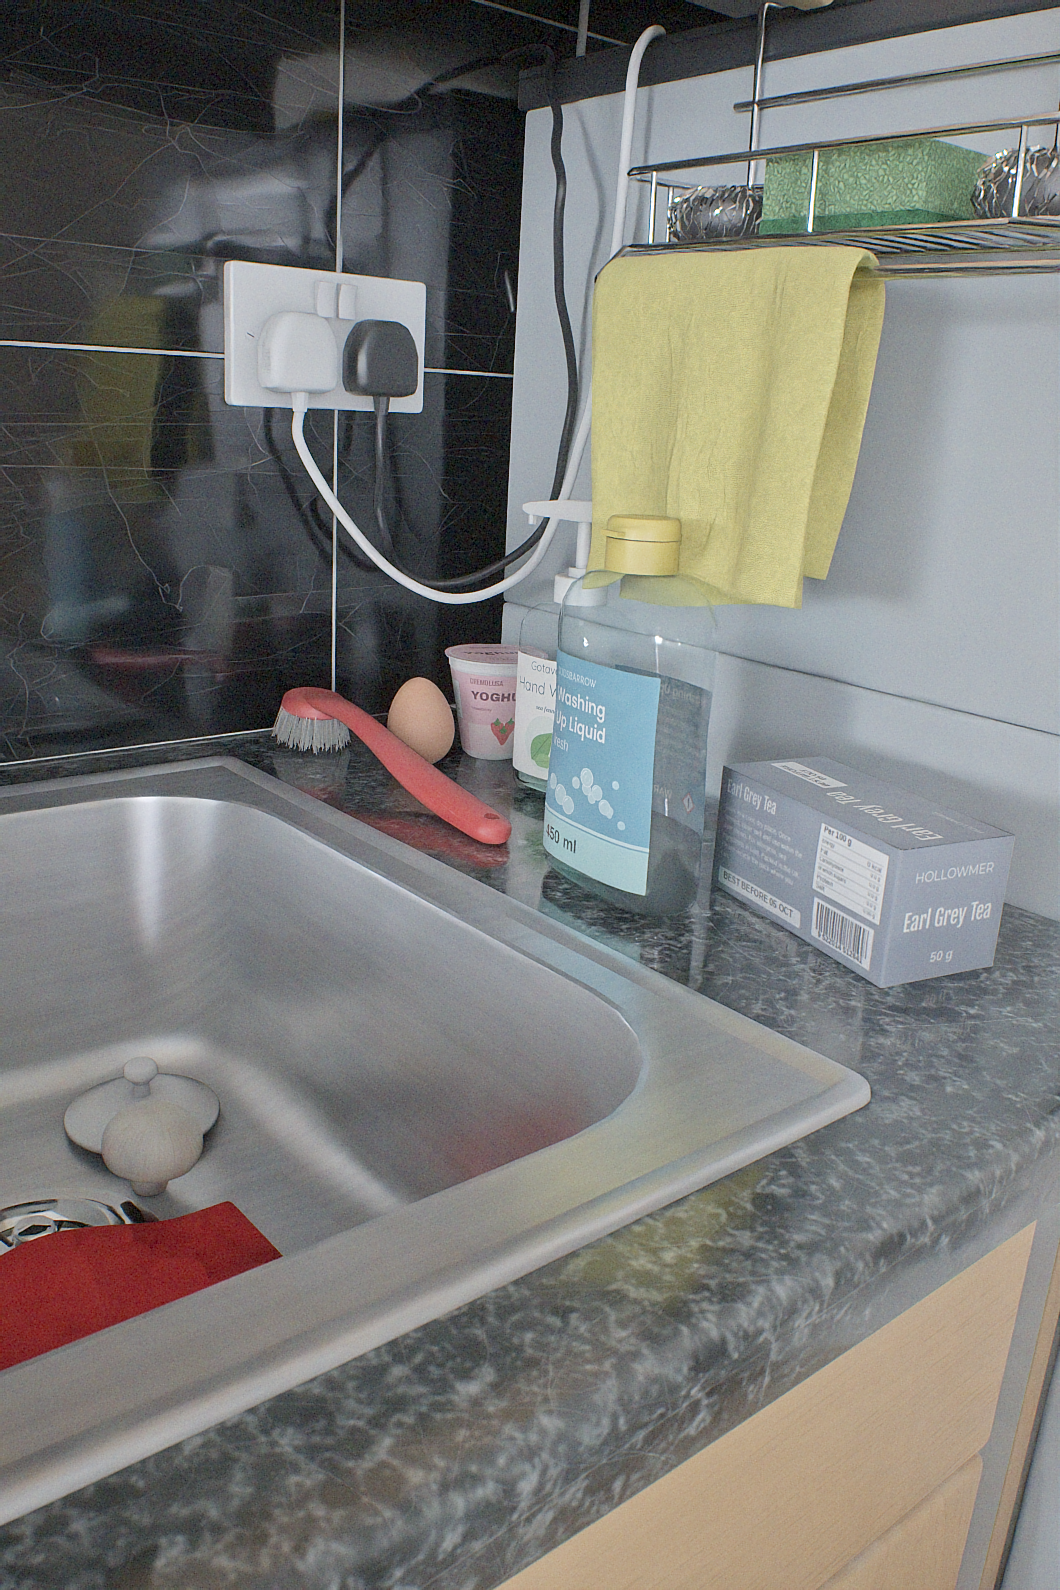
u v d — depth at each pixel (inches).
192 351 30.49
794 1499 16.53
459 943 22.70
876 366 25.93
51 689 30.41
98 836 28.12
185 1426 11.08
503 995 21.84
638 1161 15.63
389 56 31.66
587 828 23.72
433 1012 23.50
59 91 26.99
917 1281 15.32
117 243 28.66
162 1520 10.24
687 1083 17.52
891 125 24.79
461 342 35.29
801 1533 16.96
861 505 26.74
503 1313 12.93
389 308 33.18
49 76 26.78
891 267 20.66
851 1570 18.61
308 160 31.05
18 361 27.97
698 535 23.63
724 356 22.89
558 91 31.61
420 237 33.61
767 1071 17.96
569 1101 20.72
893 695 26.99
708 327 23.07
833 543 23.90
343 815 27.50
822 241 24.07
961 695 25.59
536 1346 12.49
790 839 22.82
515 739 30.47
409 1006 24.09
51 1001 28.14
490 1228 14.18
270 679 34.21
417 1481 10.80
